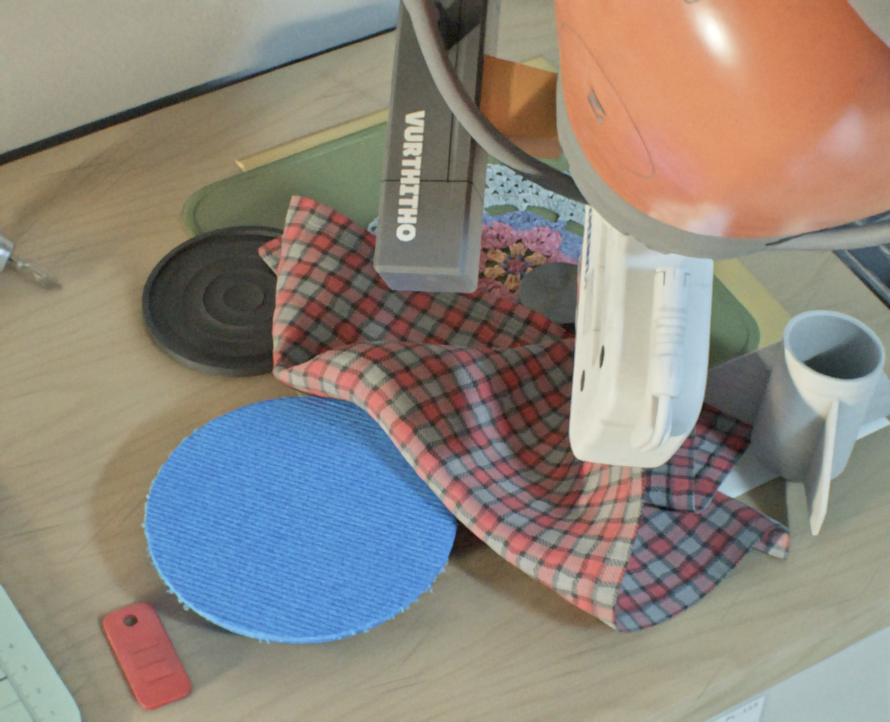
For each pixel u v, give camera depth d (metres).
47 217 0.966
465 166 0.643
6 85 0.978
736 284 0.937
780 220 0.533
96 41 0.989
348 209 0.968
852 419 0.821
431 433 0.816
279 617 0.773
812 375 0.805
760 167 0.491
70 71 0.993
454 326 0.902
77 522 0.835
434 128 0.648
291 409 0.848
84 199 0.975
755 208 0.518
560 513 0.804
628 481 0.782
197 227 0.958
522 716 0.771
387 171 0.648
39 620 0.800
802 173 0.493
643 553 0.825
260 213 0.965
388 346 0.840
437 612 0.805
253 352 0.897
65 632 0.796
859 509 0.844
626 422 0.687
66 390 0.887
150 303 0.917
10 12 0.950
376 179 0.983
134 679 0.777
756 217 0.529
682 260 0.686
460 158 0.644
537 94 0.656
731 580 0.817
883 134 0.486
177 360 0.896
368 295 0.903
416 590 0.783
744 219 0.534
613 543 0.770
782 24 0.466
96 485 0.849
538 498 0.816
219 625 0.800
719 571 0.813
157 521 0.805
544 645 0.795
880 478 0.856
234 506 0.811
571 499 0.810
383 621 0.781
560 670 0.786
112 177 0.986
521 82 0.655
